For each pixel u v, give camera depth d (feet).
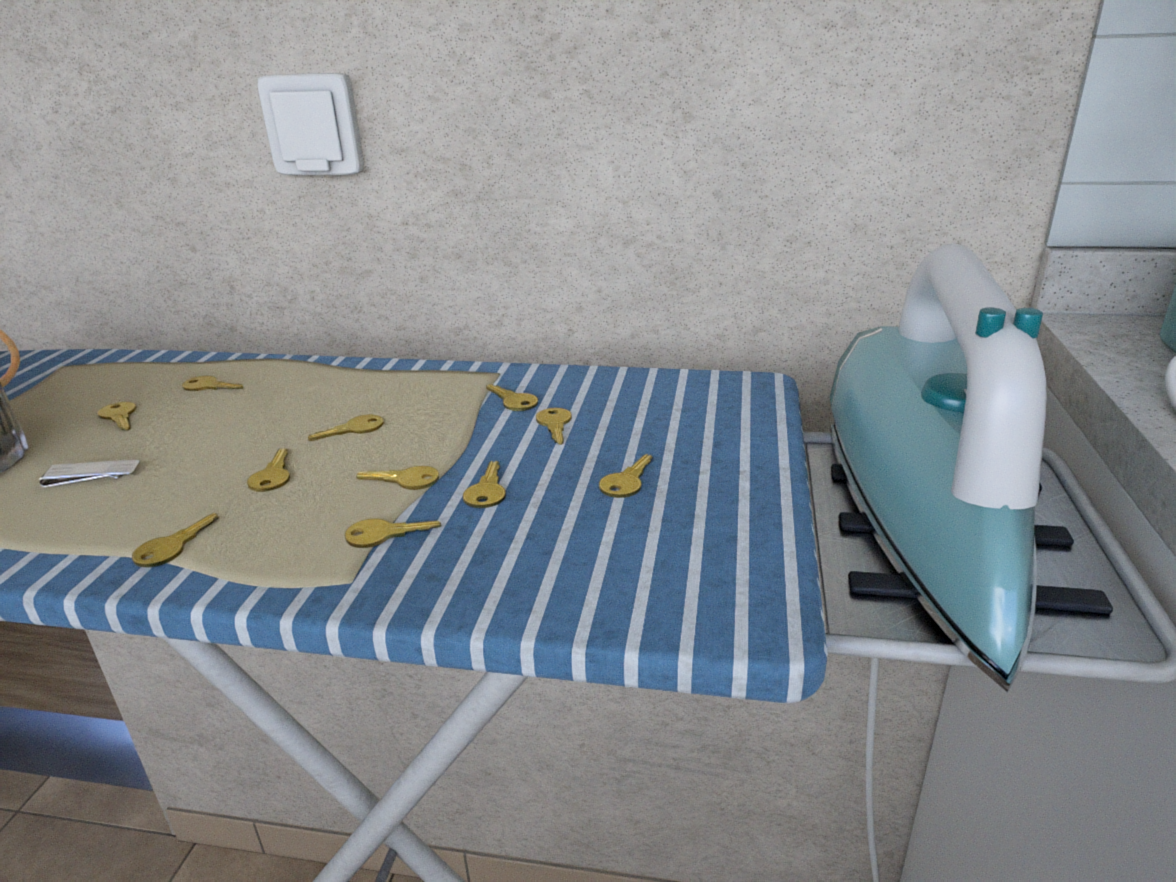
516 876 3.844
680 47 2.080
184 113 2.396
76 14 2.314
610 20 2.079
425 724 3.491
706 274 2.347
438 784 3.668
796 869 3.509
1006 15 1.925
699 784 3.365
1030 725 2.059
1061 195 2.062
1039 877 1.952
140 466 1.752
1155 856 1.451
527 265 2.430
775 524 1.474
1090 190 2.045
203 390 2.096
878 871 3.097
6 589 1.393
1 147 2.554
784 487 1.584
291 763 3.788
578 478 1.643
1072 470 1.891
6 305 2.838
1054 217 2.089
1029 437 1.225
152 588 1.377
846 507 1.698
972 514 1.290
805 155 2.149
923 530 1.395
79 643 5.598
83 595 1.368
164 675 3.647
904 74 2.020
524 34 2.131
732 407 1.900
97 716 5.003
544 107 2.208
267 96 2.287
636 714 3.238
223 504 1.602
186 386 2.099
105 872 4.083
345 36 2.213
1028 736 2.068
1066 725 1.848
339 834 3.954
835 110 2.086
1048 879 1.900
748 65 2.072
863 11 1.972
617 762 3.390
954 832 2.647
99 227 2.627
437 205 2.392
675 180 2.238
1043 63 1.957
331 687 3.486
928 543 1.377
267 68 2.291
